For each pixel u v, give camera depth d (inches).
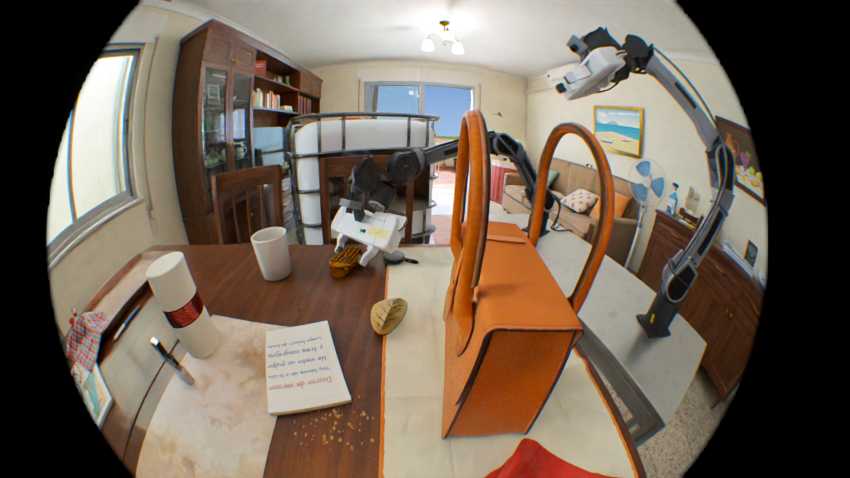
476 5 52.40
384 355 12.10
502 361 6.18
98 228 15.15
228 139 54.16
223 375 8.92
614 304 15.54
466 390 6.25
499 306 5.91
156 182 35.65
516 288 6.63
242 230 63.13
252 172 33.42
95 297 7.26
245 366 9.96
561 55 76.56
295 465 5.69
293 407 8.13
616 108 63.37
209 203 49.68
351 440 7.40
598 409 7.05
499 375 6.30
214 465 3.94
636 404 7.21
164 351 7.18
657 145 46.42
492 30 71.96
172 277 7.67
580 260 23.27
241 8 33.87
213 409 6.76
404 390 10.02
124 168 22.93
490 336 5.61
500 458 6.31
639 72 7.96
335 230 22.70
